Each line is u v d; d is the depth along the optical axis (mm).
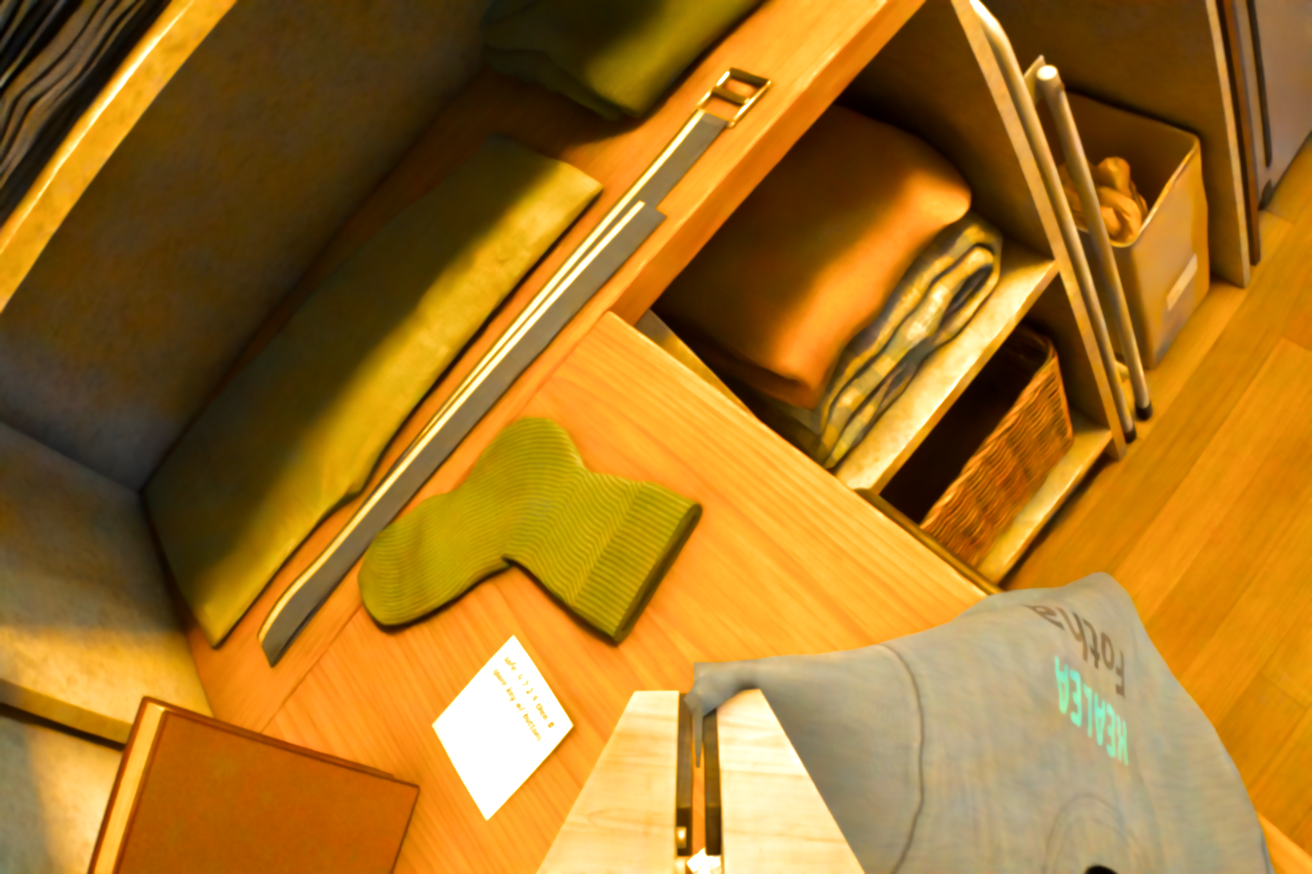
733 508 509
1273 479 1167
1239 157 1113
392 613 597
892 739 174
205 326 868
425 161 847
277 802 460
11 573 608
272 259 875
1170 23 946
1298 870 297
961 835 190
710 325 896
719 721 137
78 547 717
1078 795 247
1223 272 1305
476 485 605
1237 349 1265
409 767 552
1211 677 1115
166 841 407
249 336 902
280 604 670
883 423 966
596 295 638
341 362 755
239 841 441
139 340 834
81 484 807
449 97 892
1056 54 1180
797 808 113
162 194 778
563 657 527
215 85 755
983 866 195
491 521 586
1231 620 1129
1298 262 1255
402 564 614
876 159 845
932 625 425
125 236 776
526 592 561
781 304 831
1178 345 1320
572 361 623
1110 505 1287
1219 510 1195
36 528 684
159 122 743
